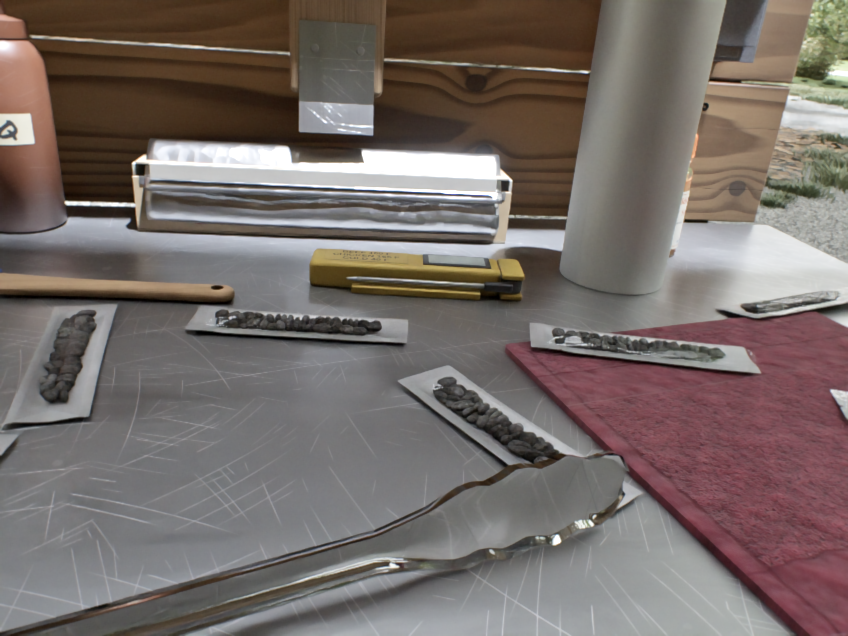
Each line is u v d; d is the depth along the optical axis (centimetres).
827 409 36.6
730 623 23.4
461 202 58.8
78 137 60.9
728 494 29.2
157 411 32.8
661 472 30.4
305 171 56.1
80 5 56.8
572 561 25.6
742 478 30.4
